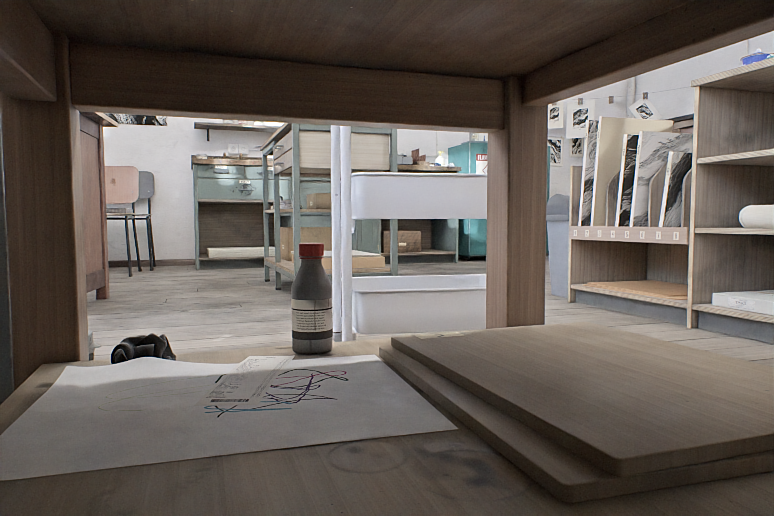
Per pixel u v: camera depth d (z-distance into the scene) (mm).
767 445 396
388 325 1396
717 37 562
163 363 649
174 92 734
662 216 2266
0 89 619
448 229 5619
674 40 607
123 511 341
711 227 2148
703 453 377
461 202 1410
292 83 781
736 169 2169
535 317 916
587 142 2679
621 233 2453
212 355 730
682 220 2240
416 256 5402
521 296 905
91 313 2544
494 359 604
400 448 431
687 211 2238
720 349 1806
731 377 536
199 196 4693
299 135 2749
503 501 350
